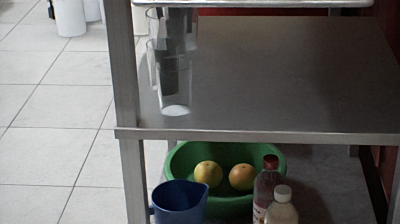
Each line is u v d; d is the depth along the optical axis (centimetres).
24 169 183.0
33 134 201.1
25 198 170.2
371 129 94.9
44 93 227.4
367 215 134.9
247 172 139.8
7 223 160.8
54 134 200.6
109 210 164.3
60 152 190.8
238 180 139.6
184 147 148.0
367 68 114.5
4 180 178.2
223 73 114.4
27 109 216.6
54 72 243.5
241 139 96.3
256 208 120.1
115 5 87.4
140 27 272.1
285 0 77.8
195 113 101.1
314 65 116.4
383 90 106.4
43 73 243.0
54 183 176.1
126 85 93.9
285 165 138.6
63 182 176.4
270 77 112.3
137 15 269.6
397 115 98.5
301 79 111.2
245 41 127.9
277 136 95.5
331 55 120.2
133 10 269.3
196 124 97.9
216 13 207.9
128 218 107.4
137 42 269.3
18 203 168.3
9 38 277.6
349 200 139.8
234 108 102.3
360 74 112.3
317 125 96.5
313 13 204.8
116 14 88.1
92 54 258.5
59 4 269.3
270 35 130.4
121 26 89.0
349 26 133.7
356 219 133.8
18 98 224.4
